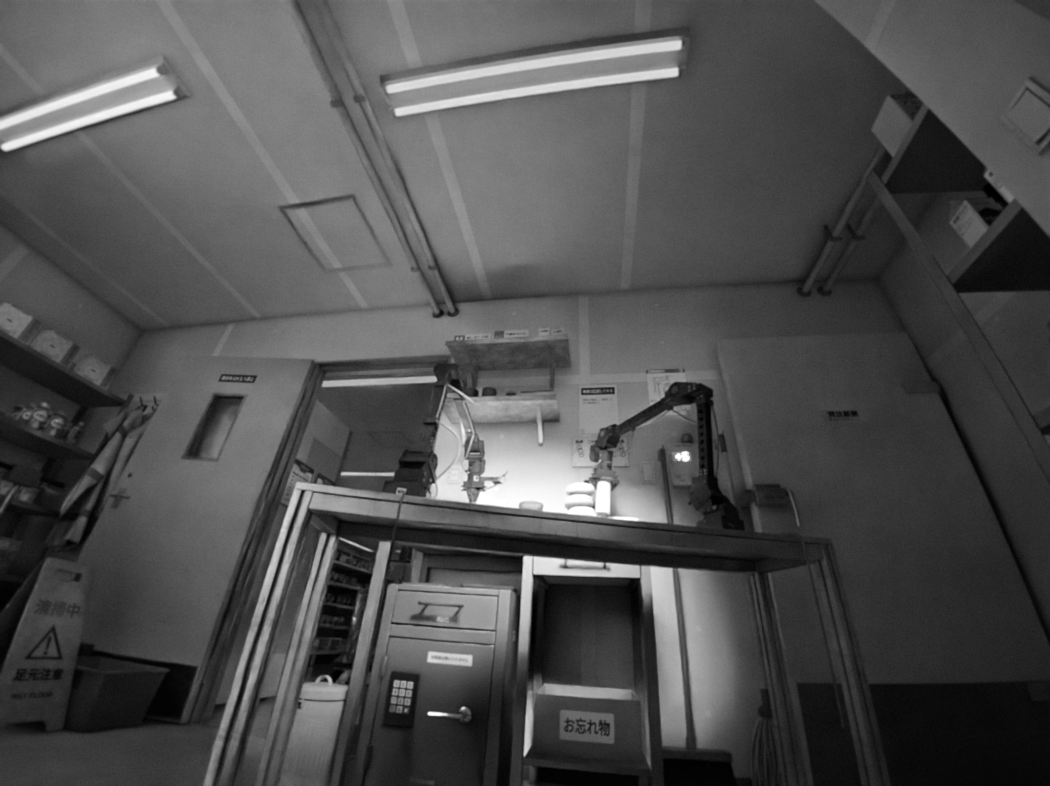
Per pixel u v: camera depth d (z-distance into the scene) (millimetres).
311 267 2539
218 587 1929
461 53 1523
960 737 1216
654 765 1051
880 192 1122
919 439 1739
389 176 1989
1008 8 570
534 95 1637
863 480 1695
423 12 1412
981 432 1666
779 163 1802
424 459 1059
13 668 1243
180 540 2044
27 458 2431
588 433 2111
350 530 1062
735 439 1970
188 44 1502
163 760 1236
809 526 1643
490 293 2659
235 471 2237
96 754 1186
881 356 1974
